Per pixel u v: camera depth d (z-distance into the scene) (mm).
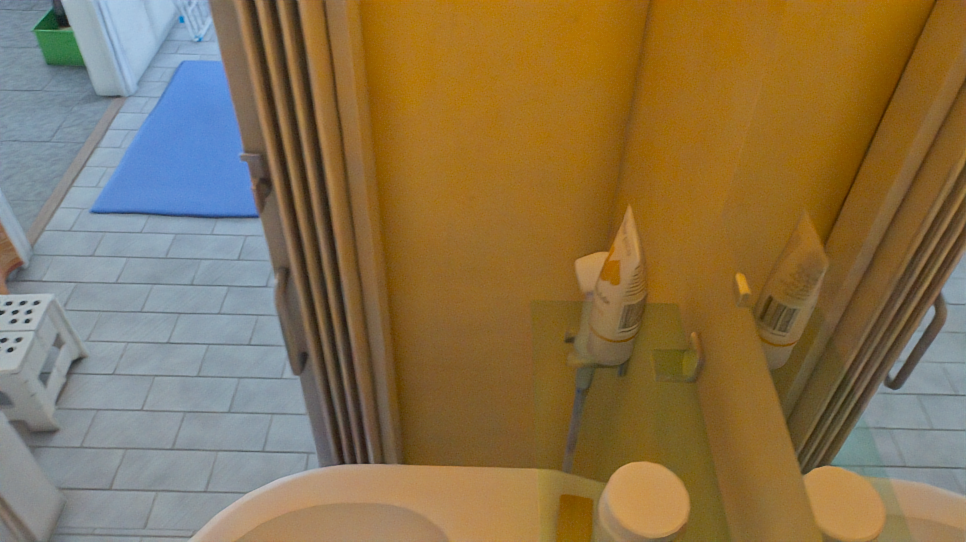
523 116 812
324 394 953
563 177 868
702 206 531
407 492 750
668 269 622
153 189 2341
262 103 657
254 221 2259
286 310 848
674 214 608
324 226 764
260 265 2129
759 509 411
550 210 902
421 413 1196
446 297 1010
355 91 695
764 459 406
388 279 988
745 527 431
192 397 1812
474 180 873
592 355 524
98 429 1744
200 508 1613
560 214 906
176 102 2674
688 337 558
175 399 1807
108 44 2567
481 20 736
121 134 2552
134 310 2001
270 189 759
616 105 801
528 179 871
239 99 702
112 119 2608
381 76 780
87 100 2693
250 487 1649
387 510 750
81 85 2762
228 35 657
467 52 760
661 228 650
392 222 919
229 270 2113
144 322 1973
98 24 2513
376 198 849
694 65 561
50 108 2653
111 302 2019
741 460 441
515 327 1050
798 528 361
